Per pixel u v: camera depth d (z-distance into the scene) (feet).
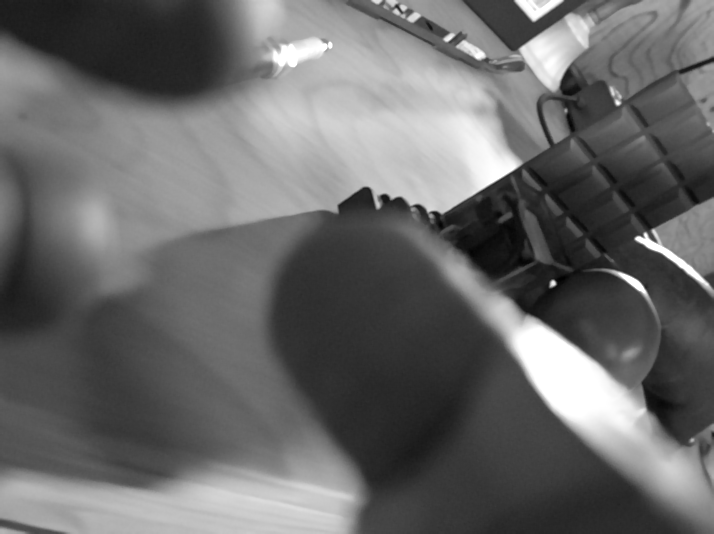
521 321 1.003
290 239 0.663
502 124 1.404
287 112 0.768
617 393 0.848
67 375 0.414
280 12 0.871
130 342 0.465
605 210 0.887
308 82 0.839
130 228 0.512
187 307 0.521
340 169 0.800
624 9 2.135
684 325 1.005
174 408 0.467
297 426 0.552
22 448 0.444
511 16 1.705
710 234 9.330
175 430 0.459
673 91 0.735
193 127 0.627
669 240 9.834
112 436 0.423
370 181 0.842
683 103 0.746
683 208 0.871
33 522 0.710
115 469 0.482
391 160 0.915
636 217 0.903
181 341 0.501
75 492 0.588
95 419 0.415
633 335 0.817
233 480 0.505
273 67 0.727
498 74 1.581
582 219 0.903
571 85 2.089
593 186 0.857
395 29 1.177
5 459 0.508
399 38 1.170
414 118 1.047
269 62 0.721
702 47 2.262
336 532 0.735
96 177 0.508
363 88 0.956
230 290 0.567
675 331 1.006
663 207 0.873
